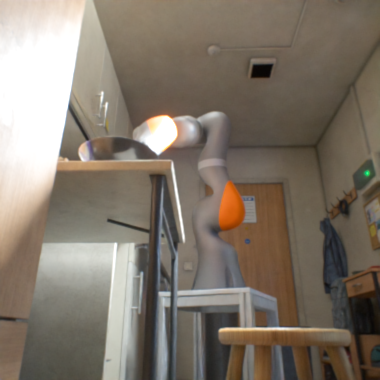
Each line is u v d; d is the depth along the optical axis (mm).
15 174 464
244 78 2963
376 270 2160
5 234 439
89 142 748
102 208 836
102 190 732
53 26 591
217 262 1368
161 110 3395
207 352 2372
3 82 437
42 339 1067
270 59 2731
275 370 1348
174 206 817
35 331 1077
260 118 3500
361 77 2869
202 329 1548
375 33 2511
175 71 2894
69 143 1989
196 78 2970
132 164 645
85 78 1697
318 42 2593
